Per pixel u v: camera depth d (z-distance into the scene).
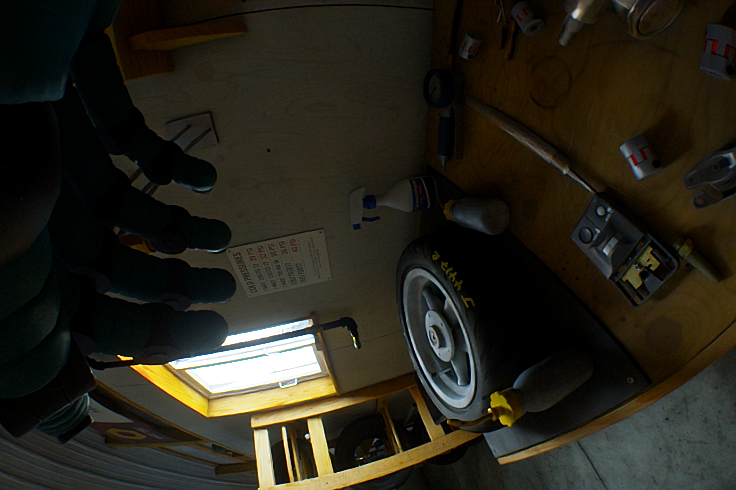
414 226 0.808
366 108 0.546
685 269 0.153
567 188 0.288
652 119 0.161
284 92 0.477
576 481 0.987
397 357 1.399
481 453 2.166
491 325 0.352
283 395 1.463
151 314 0.060
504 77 0.338
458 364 0.530
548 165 0.310
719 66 0.072
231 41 0.387
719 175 0.106
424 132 0.620
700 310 0.136
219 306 0.778
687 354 0.145
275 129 0.518
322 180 0.625
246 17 0.369
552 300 0.337
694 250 0.137
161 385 1.000
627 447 0.717
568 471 1.066
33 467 0.660
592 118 0.227
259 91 0.461
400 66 0.505
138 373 0.878
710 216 0.123
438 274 0.456
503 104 0.359
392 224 0.776
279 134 0.527
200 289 0.081
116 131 0.062
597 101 0.214
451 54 0.412
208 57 0.391
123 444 1.504
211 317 0.072
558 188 0.302
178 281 0.077
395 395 1.897
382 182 0.677
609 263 0.226
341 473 1.153
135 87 0.370
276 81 0.459
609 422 0.235
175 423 1.303
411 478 4.575
